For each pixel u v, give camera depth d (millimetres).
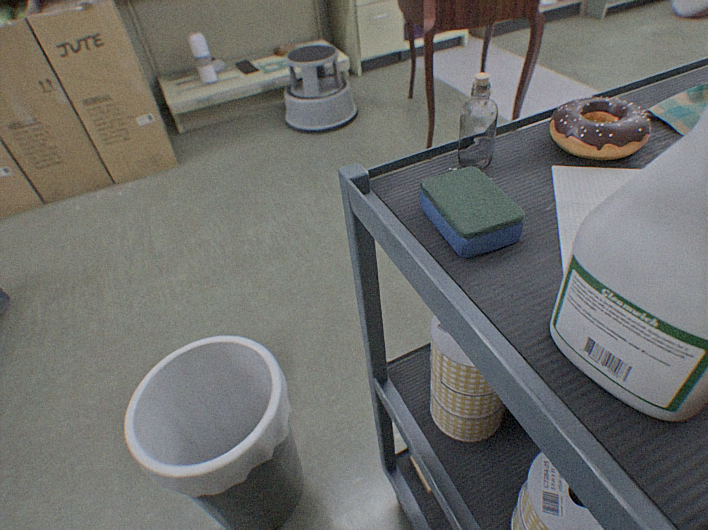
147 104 2127
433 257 429
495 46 3218
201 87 2612
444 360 574
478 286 397
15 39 1791
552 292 385
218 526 1092
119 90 2042
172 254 1845
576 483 281
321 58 2331
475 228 404
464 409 628
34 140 2020
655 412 292
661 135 550
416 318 1503
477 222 410
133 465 1219
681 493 266
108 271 1801
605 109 536
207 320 1572
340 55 2804
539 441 305
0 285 1794
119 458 1236
